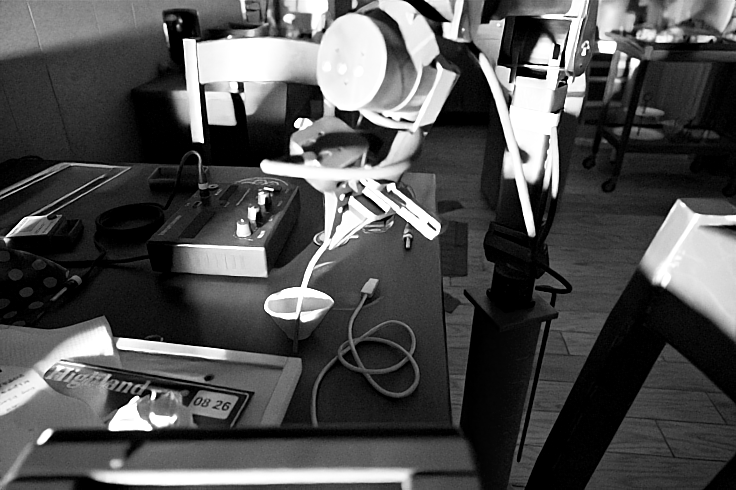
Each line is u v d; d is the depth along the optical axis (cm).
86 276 66.8
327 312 60.9
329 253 73.4
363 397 49.0
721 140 285.2
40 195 91.5
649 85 401.3
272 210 73.9
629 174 313.7
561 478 52.1
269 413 45.0
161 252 66.1
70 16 129.1
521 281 72.6
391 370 51.4
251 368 50.8
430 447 24.2
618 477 128.5
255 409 46.1
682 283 38.6
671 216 40.0
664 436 139.7
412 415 47.0
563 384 156.7
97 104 141.4
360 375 51.6
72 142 131.8
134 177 99.4
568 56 54.1
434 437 24.8
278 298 56.9
